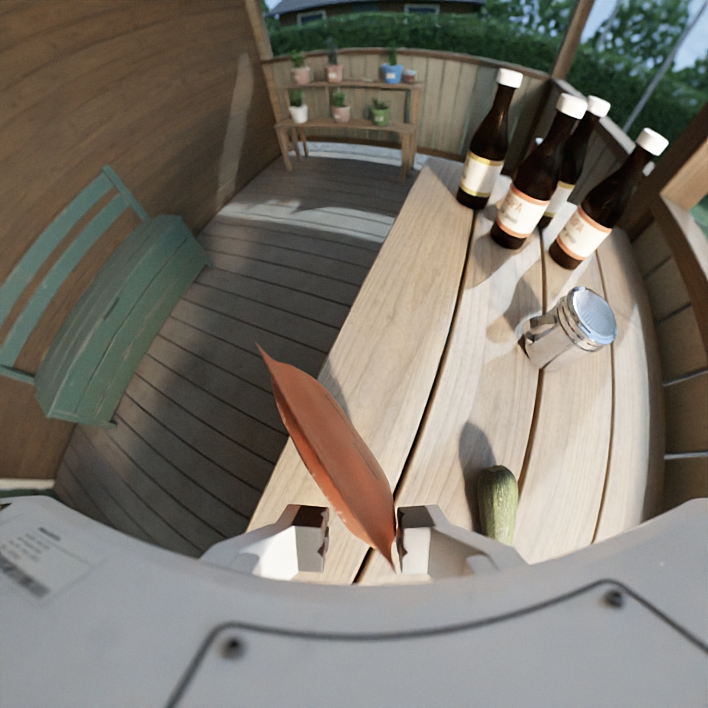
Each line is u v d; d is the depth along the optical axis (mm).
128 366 1164
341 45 3108
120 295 996
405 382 266
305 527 63
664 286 268
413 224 362
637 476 186
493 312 291
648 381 228
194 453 1075
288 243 1561
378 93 1402
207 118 1274
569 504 192
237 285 1456
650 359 240
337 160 2001
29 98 384
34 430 886
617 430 213
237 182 1865
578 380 245
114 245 1143
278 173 1994
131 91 747
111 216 1023
